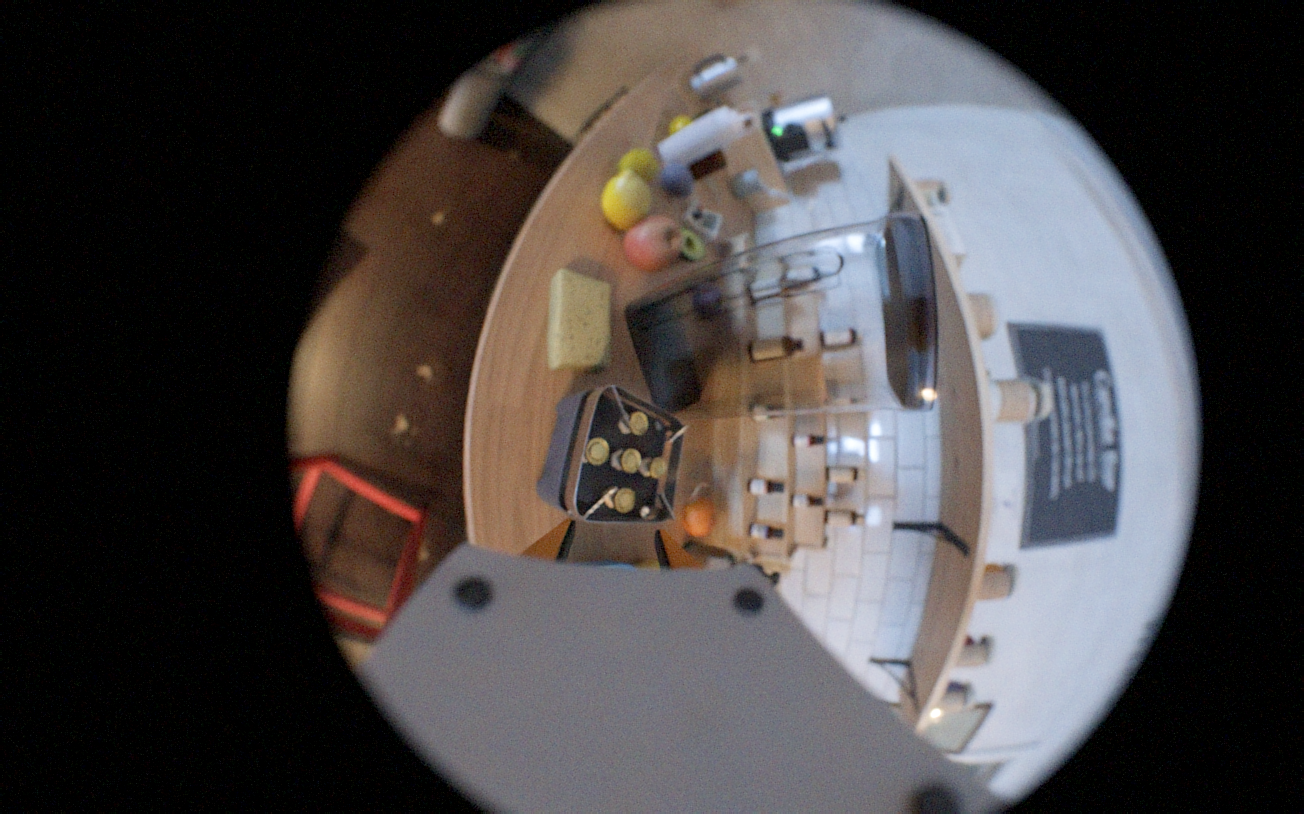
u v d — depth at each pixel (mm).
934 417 486
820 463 526
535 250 153
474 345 540
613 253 242
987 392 285
